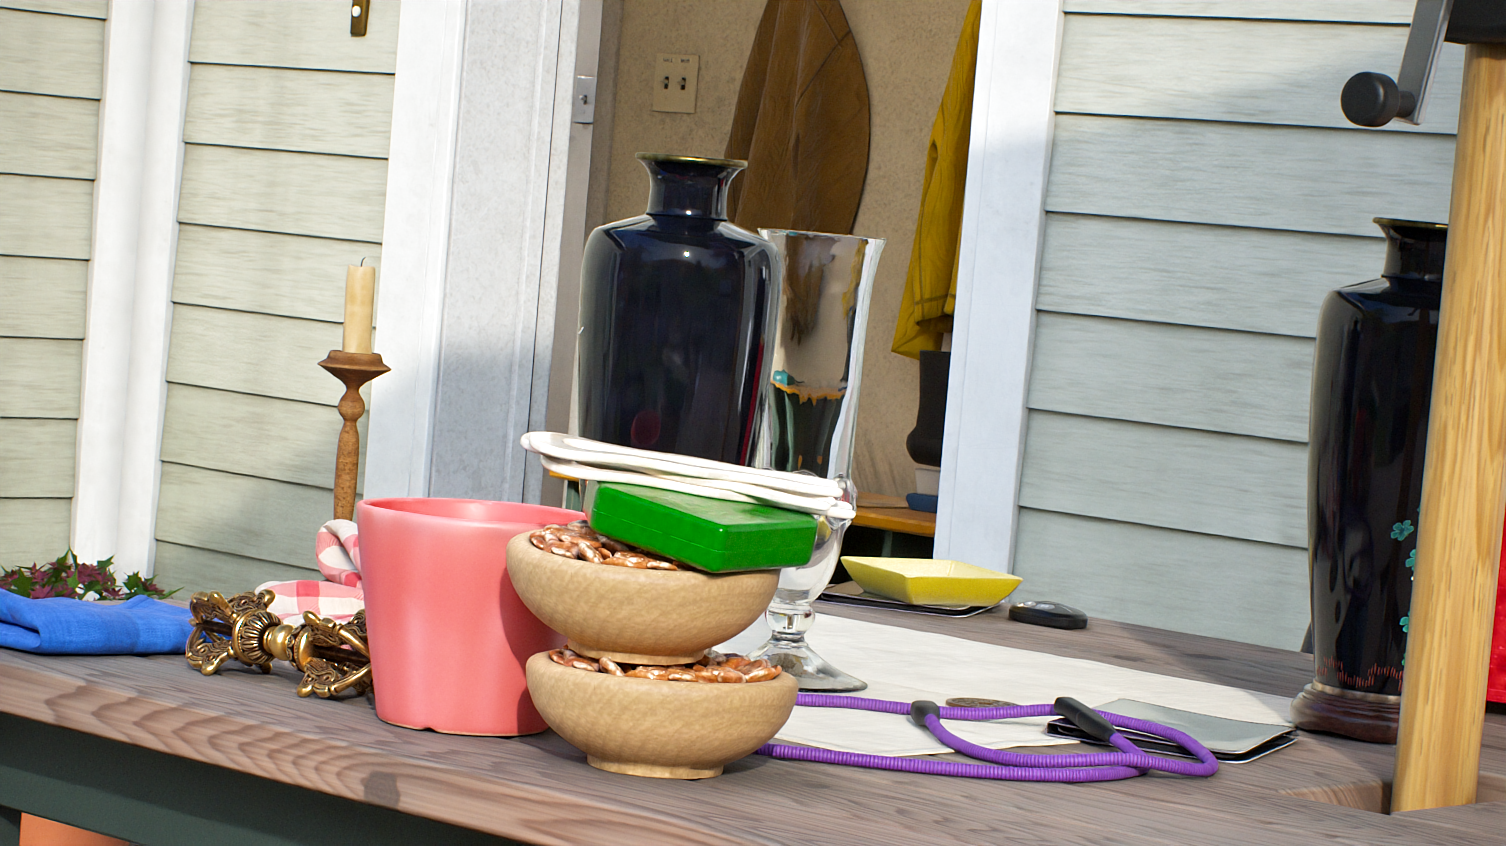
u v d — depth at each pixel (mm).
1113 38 4393
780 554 1599
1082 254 4424
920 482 6879
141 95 5551
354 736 1662
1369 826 1648
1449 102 4087
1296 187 4221
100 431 5570
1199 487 4312
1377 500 1914
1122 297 4382
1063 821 1601
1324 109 4194
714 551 1568
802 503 1612
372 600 1700
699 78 7558
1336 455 1925
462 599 1672
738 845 1488
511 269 5234
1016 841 1528
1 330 5434
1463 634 1752
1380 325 1905
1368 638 1930
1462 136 1745
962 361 4532
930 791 1650
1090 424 4420
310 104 5337
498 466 5260
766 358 1865
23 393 5477
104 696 1756
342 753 1645
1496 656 2084
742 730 1601
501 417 5253
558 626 1603
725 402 1847
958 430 4537
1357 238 4172
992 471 4500
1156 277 4351
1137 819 1613
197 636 1843
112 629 1851
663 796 1567
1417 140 4119
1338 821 1655
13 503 5492
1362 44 4165
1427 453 1764
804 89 7216
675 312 1833
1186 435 4328
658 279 1833
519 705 1693
